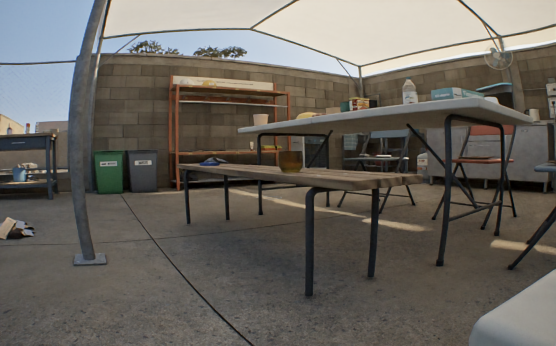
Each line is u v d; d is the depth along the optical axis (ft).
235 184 15.301
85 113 12.049
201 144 14.813
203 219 7.172
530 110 9.390
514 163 9.621
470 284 2.926
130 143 13.176
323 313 2.689
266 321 2.552
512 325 0.618
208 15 12.238
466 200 8.690
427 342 1.922
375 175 2.975
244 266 4.087
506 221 5.590
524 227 4.905
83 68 3.694
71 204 8.632
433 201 8.897
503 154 4.621
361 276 3.607
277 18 13.905
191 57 14.256
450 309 2.431
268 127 6.743
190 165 6.130
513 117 3.650
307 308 2.815
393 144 17.789
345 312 2.680
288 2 12.222
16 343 1.724
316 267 4.013
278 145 16.848
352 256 4.407
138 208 8.457
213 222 6.863
